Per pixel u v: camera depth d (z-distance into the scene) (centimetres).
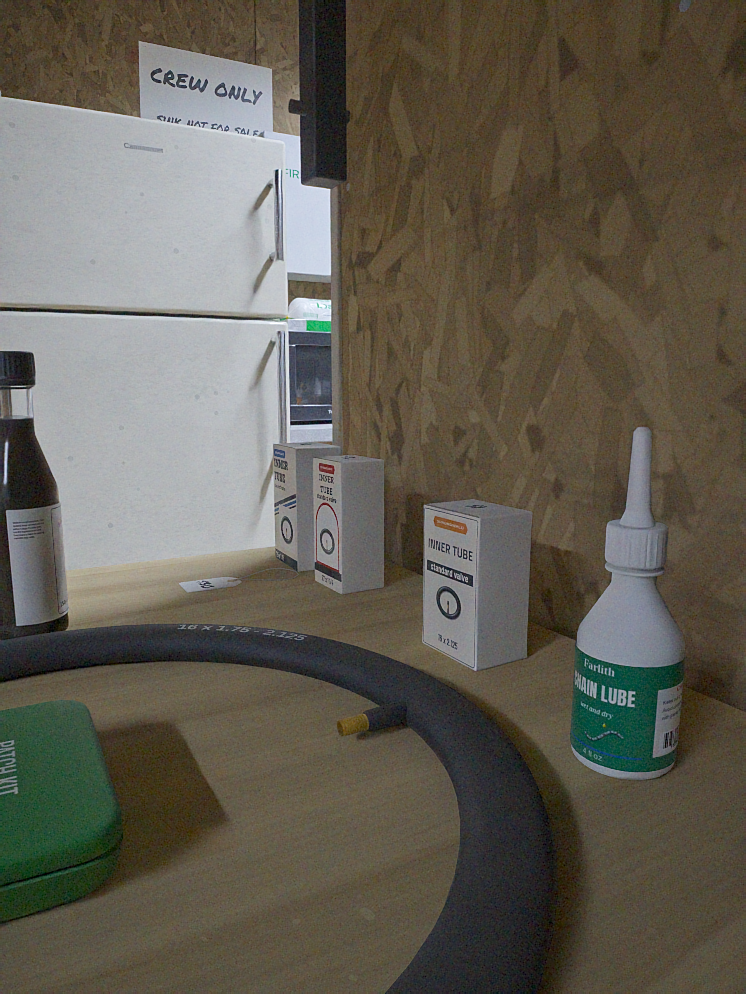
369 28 64.9
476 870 20.3
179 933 20.1
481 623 39.1
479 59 51.4
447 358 58.3
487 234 52.4
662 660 27.1
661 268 39.1
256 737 32.0
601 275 43.0
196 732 32.4
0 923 20.3
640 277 40.4
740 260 34.9
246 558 66.1
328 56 56.7
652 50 38.2
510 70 48.5
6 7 197.4
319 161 57.6
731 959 18.9
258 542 182.6
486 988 16.1
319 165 57.7
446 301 57.7
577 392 45.6
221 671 39.5
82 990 18.0
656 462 40.5
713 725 32.7
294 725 33.1
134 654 40.0
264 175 169.8
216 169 164.0
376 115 65.1
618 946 19.5
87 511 160.7
